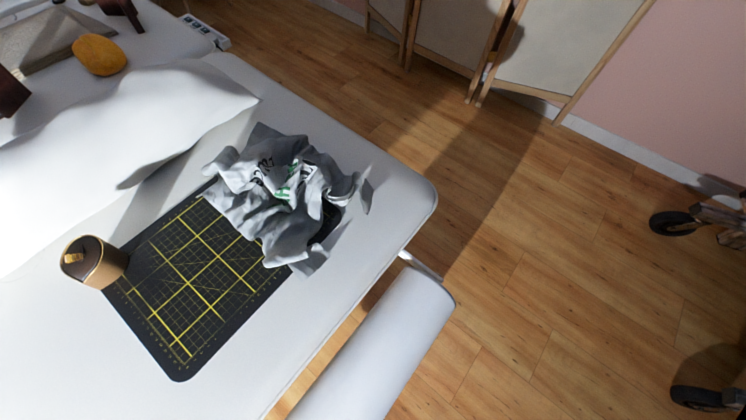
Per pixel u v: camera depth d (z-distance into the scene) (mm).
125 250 446
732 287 1073
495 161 1355
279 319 405
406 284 578
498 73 1367
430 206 526
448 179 1295
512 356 936
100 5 767
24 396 349
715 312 1024
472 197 1249
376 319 546
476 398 875
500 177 1308
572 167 1350
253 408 359
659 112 1215
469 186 1278
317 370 902
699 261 1124
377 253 464
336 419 453
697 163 1242
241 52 1735
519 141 1425
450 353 936
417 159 1349
